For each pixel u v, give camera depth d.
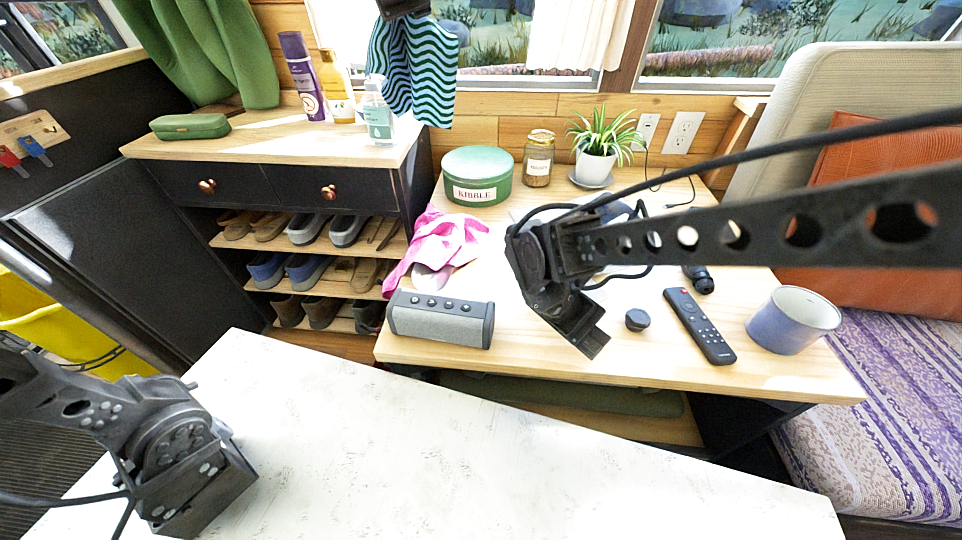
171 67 0.850
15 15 0.889
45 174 0.680
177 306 0.944
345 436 0.483
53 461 0.968
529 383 0.842
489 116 0.912
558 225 0.299
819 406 0.601
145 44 0.782
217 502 0.406
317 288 1.104
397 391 0.531
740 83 0.806
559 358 0.516
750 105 0.760
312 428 0.492
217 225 1.000
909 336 0.693
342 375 0.553
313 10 0.750
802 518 0.405
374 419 0.500
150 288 0.868
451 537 0.398
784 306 0.537
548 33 0.748
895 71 0.592
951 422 0.569
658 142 0.909
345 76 0.764
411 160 0.803
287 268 1.034
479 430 0.486
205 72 0.802
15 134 0.627
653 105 0.845
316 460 0.461
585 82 0.842
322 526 0.408
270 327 1.282
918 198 0.103
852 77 0.604
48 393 0.255
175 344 0.945
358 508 0.420
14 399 0.240
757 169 0.733
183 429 0.334
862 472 0.528
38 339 0.874
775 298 0.530
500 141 0.957
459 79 0.874
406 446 0.472
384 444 0.474
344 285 1.112
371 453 0.466
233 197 0.829
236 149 0.734
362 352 1.214
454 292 0.620
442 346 0.536
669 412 0.798
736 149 0.813
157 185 0.830
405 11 0.443
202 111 0.879
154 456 0.322
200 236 0.949
